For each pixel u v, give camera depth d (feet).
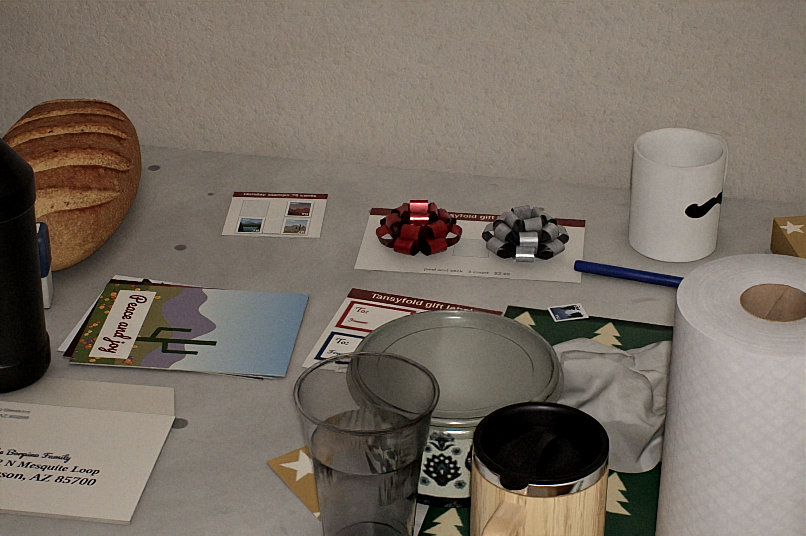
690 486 3.762
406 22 5.691
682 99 5.637
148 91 5.993
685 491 3.782
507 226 5.314
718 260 3.830
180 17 5.836
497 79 5.727
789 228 5.298
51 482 4.396
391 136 5.900
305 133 5.957
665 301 5.149
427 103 5.816
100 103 5.693
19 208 4.525
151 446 4.525
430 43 5.710
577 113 5.731
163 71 5.945
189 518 4.296
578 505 3.809
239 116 5.973
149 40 5.899
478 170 5.900
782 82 5.545
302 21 5.759
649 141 5.386
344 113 5.892
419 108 5.831
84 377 4.816
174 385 4.783
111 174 5.352
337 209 5.624
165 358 4.874
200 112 5.994
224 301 5.129
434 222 5.336
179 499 4.359
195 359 4.870
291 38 5.796
